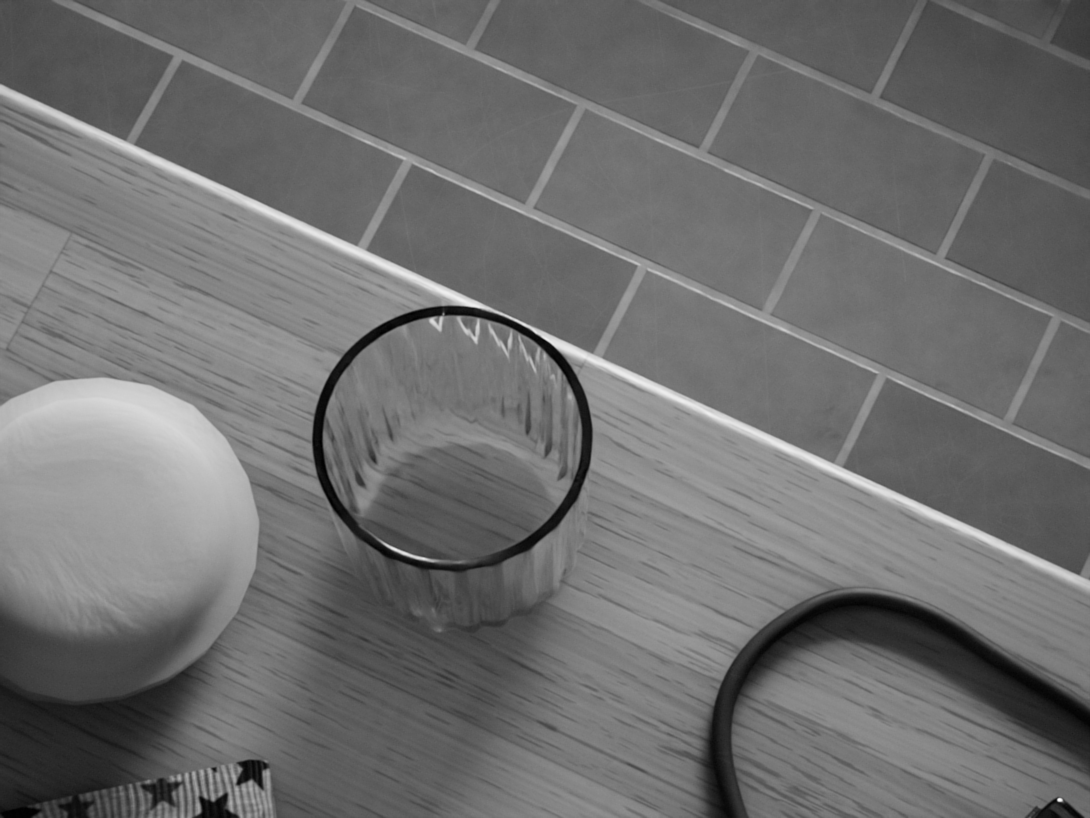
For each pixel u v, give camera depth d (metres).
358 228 1.805
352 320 0.837
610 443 0.828
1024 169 1.813
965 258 1.799
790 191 1.810
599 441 0.828
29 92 1.829
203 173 1.815
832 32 1.837
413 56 1.834
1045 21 1.838
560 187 1.812
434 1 1.843
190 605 0.780
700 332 1.788
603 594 0.817
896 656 0.812
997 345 1.785
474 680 0.811
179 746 0.807
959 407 1.775
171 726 0.808
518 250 1.801
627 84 1.828
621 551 0.820
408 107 1.825
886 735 0.807
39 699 0.800
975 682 0.810
